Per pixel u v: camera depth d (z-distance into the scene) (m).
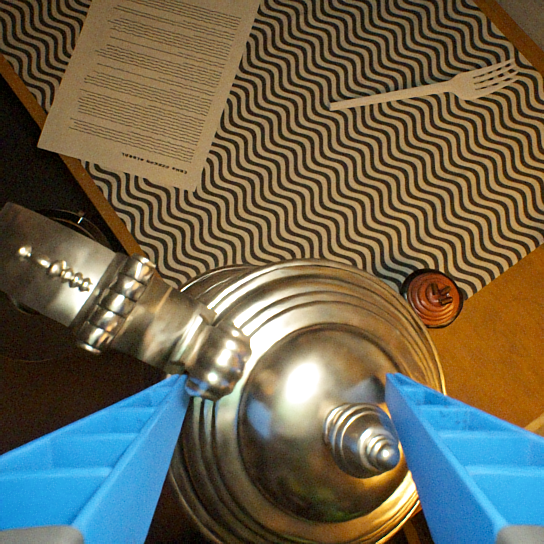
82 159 0.545
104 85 0.561
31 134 1.520
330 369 0.125
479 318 0.497
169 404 0.106
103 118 0.553
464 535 0.072
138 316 0.131
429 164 0.528
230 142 0.543
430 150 0.531
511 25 0.555
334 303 0.139
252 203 0.528
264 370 0.126
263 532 0.130
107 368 1.377
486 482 0.075
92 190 0.540
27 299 0.126
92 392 1.367
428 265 0.508
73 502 0.076
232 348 0.098
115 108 0.555
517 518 0.076
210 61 0.561
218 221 0.526
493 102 0.538
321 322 0.137
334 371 0.125
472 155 0.528
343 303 0.140
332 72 0.553
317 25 0.565
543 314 0.496
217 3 0.574
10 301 1.048
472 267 0.506
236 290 0.146
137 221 0.530
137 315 0.130
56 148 0.550
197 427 0.133
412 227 0.516
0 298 1.051
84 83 0.562
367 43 0.558
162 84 0.558
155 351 0.136
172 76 0.560
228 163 0.538
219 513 0.132
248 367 0.130
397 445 0.100
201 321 0.139
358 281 0.157
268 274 0.149
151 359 0.136
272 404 0.122
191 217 0.528
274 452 0.120
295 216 0.524
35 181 1.490
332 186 0.528
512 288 0.502
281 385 0.123
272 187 0.531
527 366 0.487
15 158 1.507
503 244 0.509
